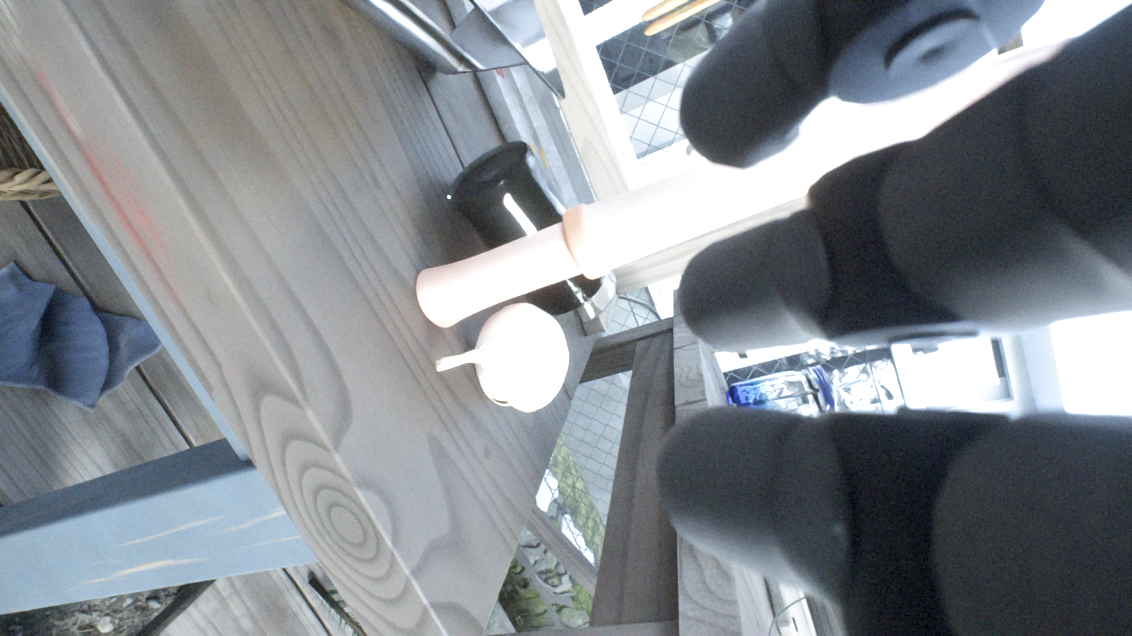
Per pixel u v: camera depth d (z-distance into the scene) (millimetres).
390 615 180
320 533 173
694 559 260
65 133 138
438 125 313
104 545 275
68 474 453
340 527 169
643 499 380
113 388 501
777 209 497
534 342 223
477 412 245
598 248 200
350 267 193
